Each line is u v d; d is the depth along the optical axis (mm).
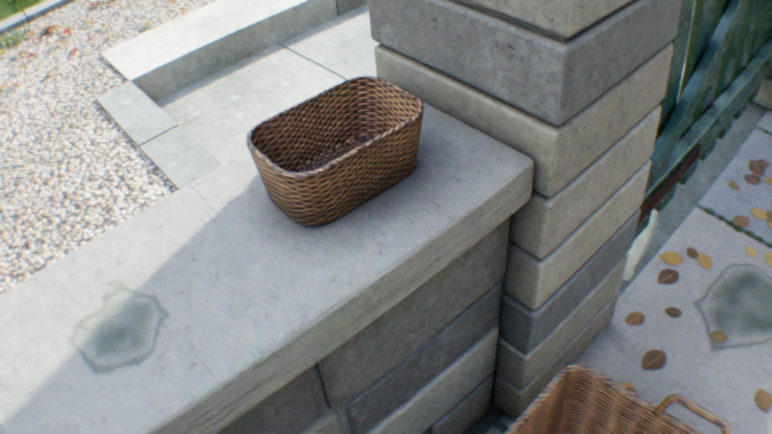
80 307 545
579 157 713
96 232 1314
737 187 1423
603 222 867
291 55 2092
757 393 972
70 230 1323
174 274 576
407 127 618
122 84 1845
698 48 1063
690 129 1208
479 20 655
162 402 463
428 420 862
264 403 579
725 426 664
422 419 846
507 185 657
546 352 944
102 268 586
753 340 1069
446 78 750
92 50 2074
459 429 971
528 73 636
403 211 627
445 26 699
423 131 732
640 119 829
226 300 549
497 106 701
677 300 1177
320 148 692
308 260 583
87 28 2245
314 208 593
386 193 651
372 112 708
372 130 719
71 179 1477
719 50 1086
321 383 642
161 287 564
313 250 593
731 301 1153
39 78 1952
